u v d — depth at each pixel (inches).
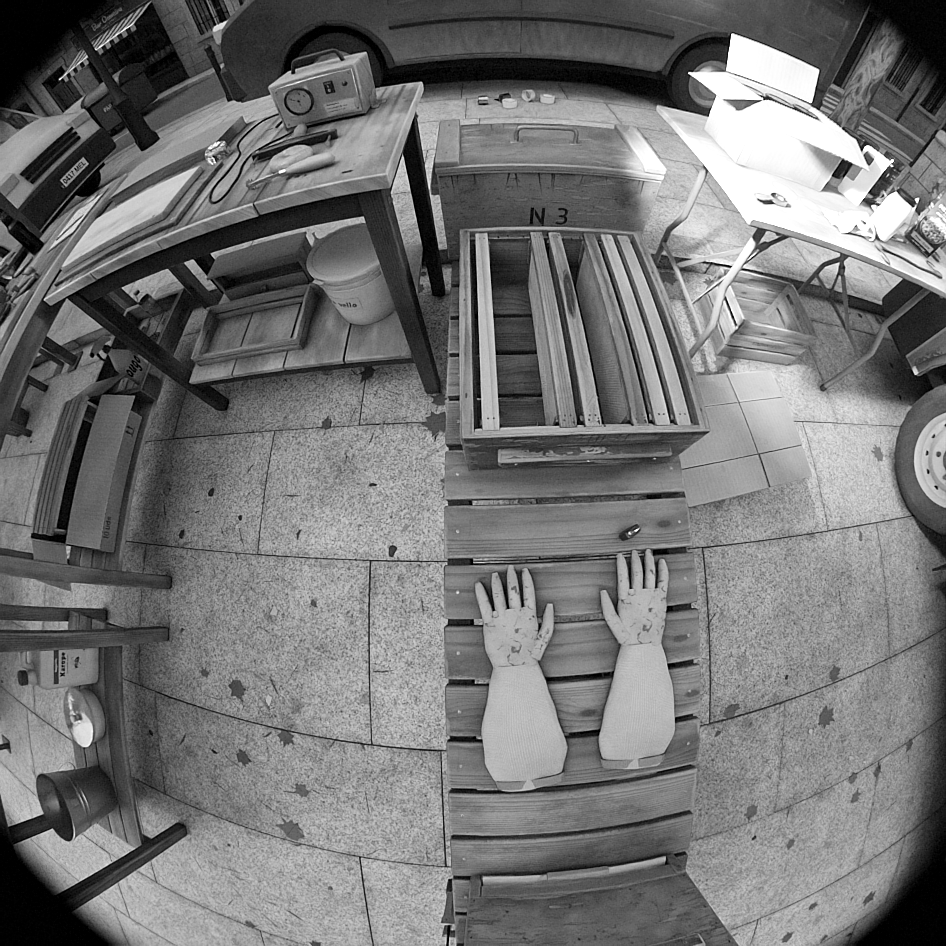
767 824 26.93
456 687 22.28
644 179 23.82
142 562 41.54
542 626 22.71
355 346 39.69
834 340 50.21
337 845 29.43
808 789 27.76
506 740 20.13
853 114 79.39
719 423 35.68
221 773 32.05
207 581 40.72
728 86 17.29
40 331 20.33
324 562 41.41
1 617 20.42
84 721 25.01
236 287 41.82
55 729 30.88
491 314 23.84
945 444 30.59
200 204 18.80
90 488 28.97
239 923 22.53
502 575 24.63
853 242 19.37
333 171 18.10
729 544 40.28
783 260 51.74
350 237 34.37
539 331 27.07
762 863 24.56
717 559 39.67
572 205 27.21
